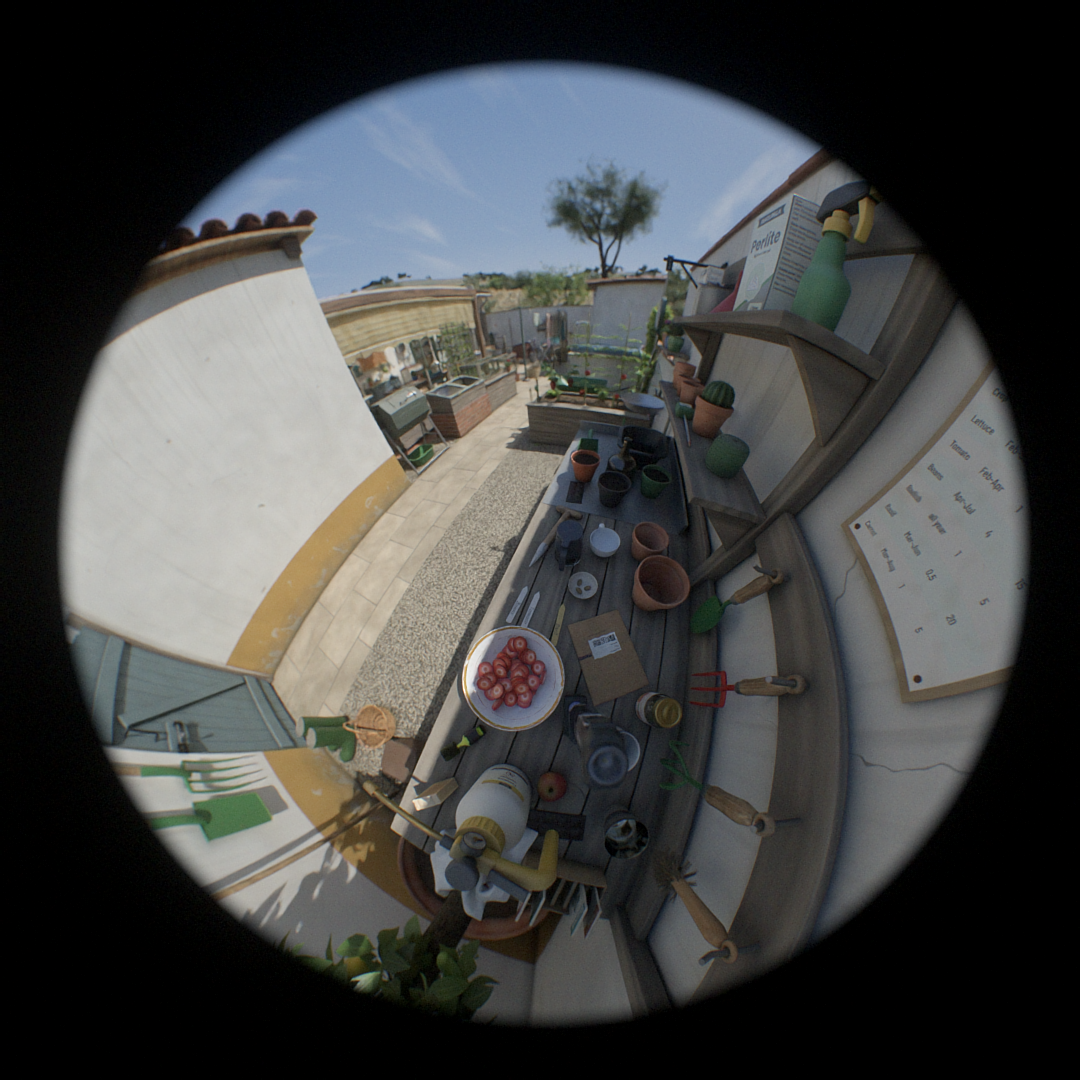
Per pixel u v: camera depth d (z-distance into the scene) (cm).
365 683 110.4
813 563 19.2
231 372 45.1
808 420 21.7
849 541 14.7
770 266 10.3
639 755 29.2
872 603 10.3
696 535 60.0
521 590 59.6
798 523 24.5
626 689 42.6
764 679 18.7
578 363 362.7
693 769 25.3
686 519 64.4
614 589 58.2
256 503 87.9
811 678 13.8
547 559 65.2
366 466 173.2
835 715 9.0
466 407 284.7
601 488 70.0
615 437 108.6
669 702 32.4
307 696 98.7
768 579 24.1
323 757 71.9
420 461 252.8
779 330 11.4
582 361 357.0
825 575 17.9
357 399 139.7
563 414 227.7
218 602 65.9
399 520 200.6
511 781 27.8
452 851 12.5
